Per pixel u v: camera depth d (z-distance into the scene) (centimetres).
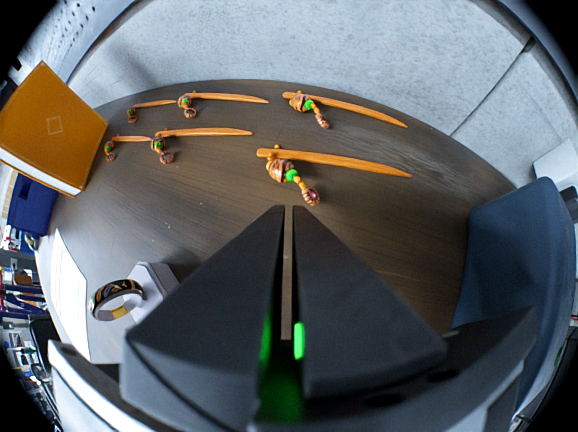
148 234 14.7
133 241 14.6
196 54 16.1
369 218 13.8
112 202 16.3
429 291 11.8
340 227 13.8
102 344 11.1
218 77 20.6
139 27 8.9
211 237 14.2
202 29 11.9
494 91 7.0
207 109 18.4
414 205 13.8
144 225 15.0
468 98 10.0
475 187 13.8
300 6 8.8
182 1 7.1
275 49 14.7
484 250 9.3
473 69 6.8
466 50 5.7
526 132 6.5
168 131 17.5
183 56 16.3
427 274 12.2
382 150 15.4
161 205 15.4
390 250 13.0
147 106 20.7
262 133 16.6
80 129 14.7
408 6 5.2
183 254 14.0
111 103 25.9
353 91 17.8
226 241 14.0
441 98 12.4
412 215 13.6
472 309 8.4
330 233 5.6
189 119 18.3
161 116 19.4
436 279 12.0
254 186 15.1
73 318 11.7
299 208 9.5
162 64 17.5
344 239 13.5
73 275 13.8
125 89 23.2
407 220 13.5
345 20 9.2
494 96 7.3
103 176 17.9
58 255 15.1
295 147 15.9
